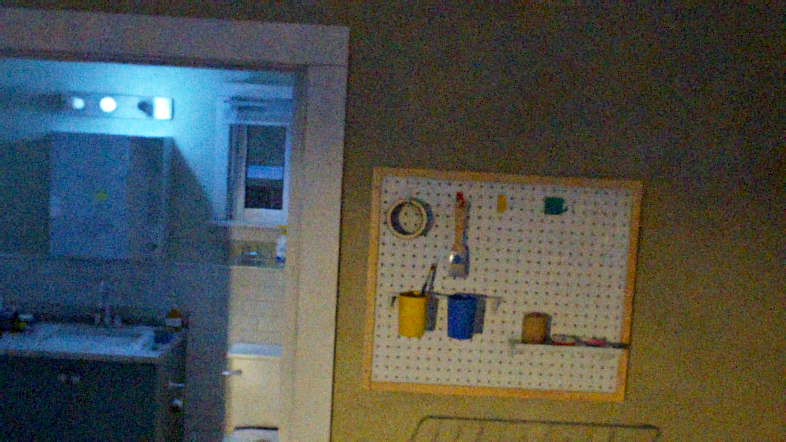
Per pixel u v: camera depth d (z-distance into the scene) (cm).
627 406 191.7
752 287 189.1
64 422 341.2
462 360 187.6
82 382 339.5
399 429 191.7
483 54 183.0
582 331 187.2
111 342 378.6
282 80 380.4
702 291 189.0
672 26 182.8
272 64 182.8
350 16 181.9
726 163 186.1
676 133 185.3
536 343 179.2
